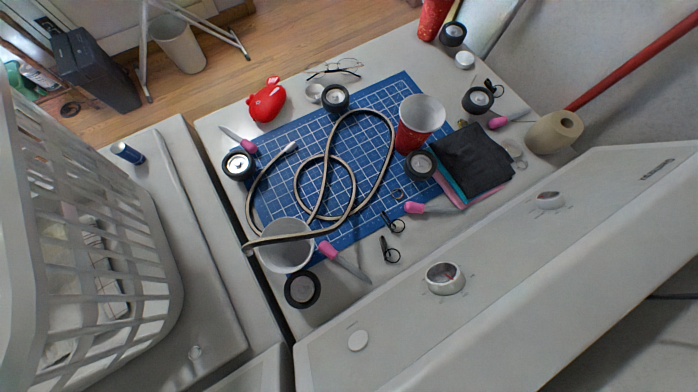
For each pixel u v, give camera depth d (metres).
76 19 1.458
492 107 0.545
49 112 1.646
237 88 1.706
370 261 0.438
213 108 1.652
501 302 0.272
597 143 0.642
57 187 0.248
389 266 0.435
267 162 0.499
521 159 0.503
